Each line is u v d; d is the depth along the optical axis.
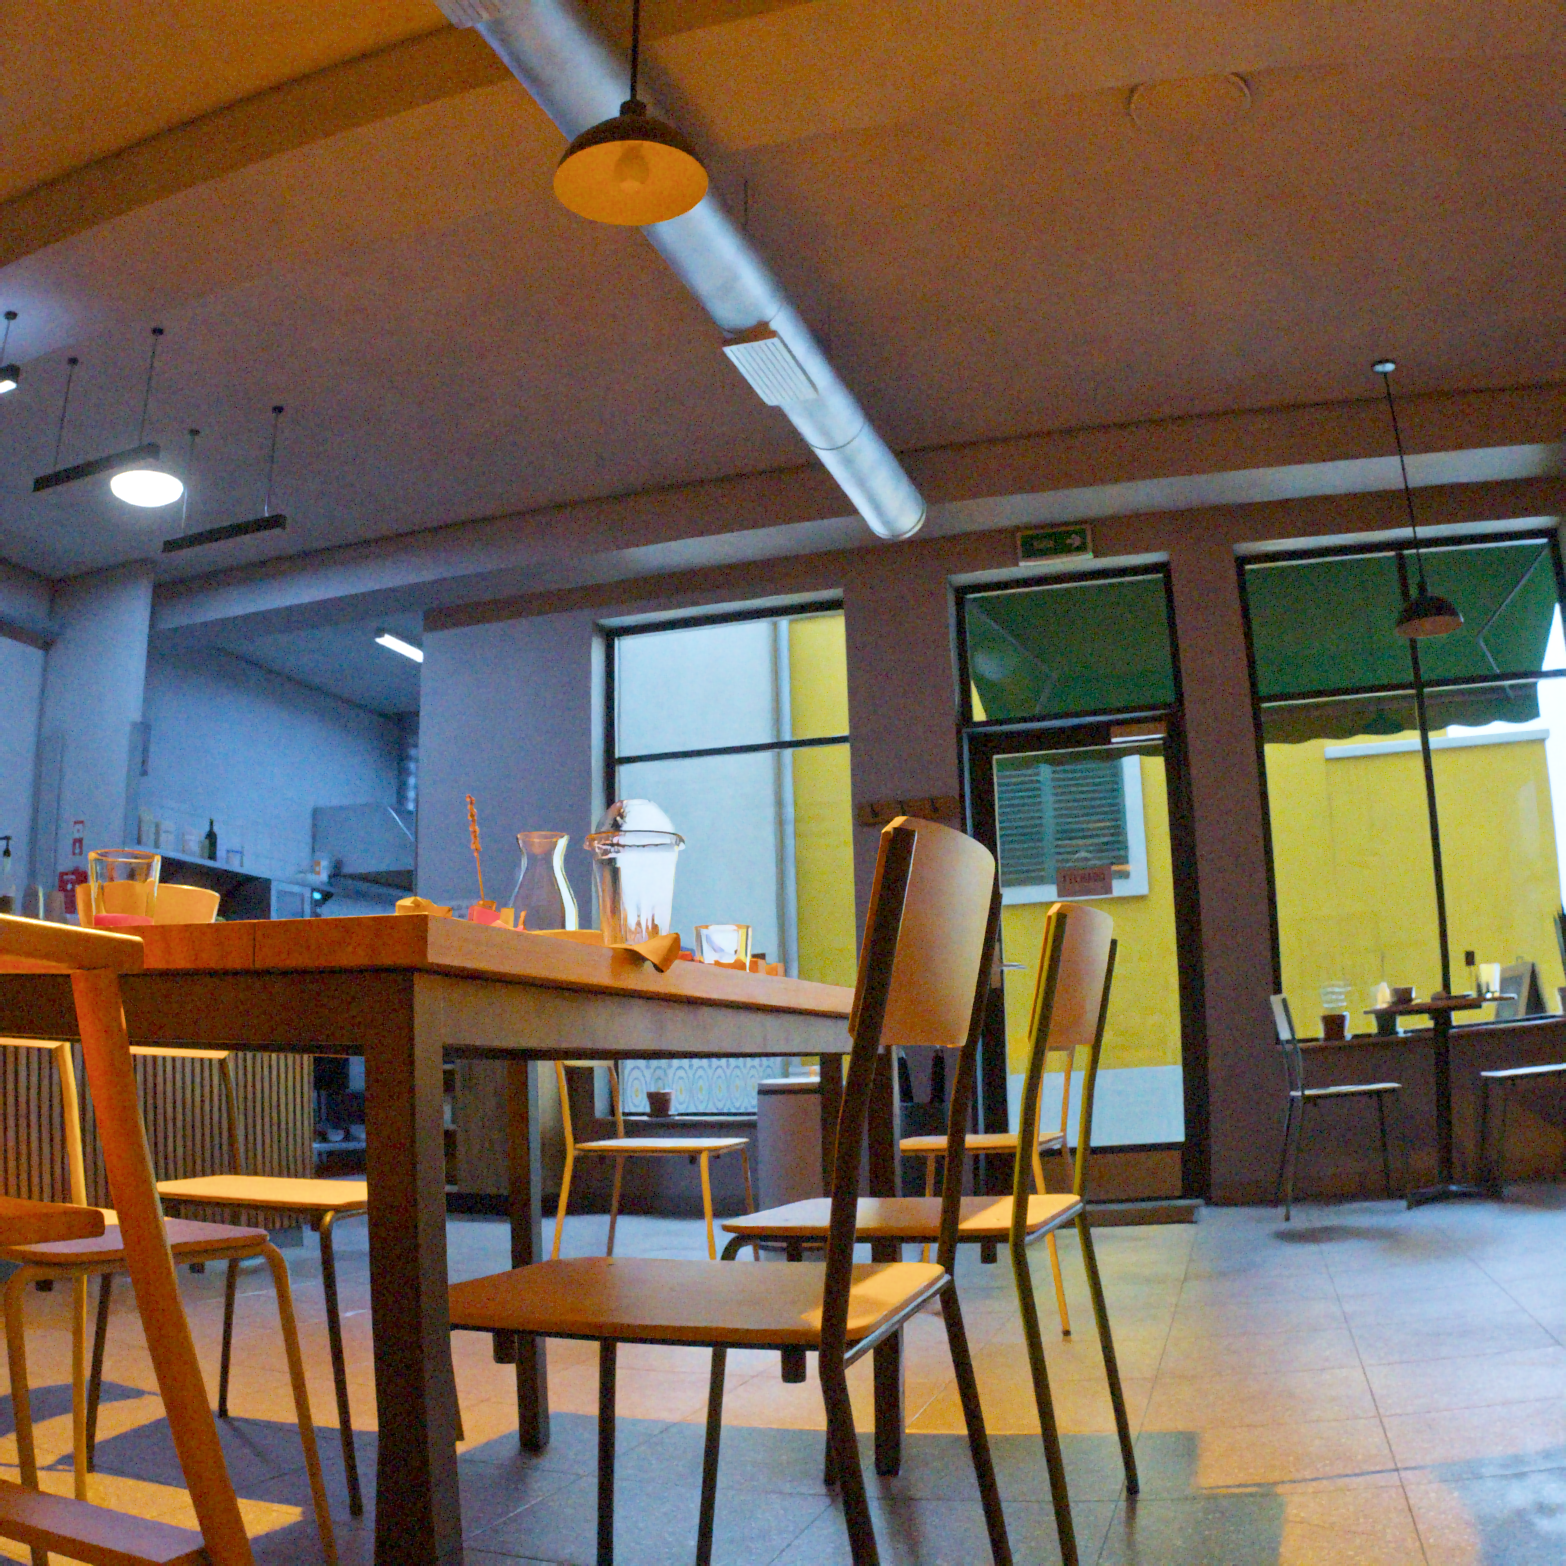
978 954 1.228
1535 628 6.382
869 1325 0.988
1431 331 4.800
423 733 7.042
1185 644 5.948
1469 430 5.231
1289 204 4.060
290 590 6.880
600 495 6.372
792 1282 1.198
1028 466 5.798
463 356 5.022
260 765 8.704
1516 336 4.778
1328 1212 4.812
